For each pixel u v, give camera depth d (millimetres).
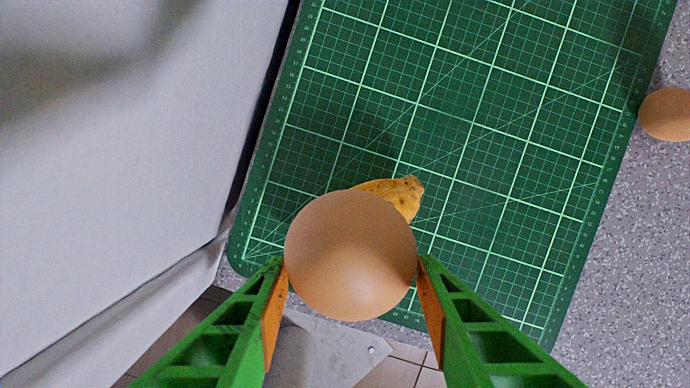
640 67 360
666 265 377
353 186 361
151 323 265
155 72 165
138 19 141
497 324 100
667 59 363
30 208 118
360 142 359
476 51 355
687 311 380
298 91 355
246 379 91
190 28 184
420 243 366
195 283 351
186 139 223
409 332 376
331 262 112
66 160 127
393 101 357
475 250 368
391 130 359
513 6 353
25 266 123
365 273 114
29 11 95
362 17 351
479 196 365
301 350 1149
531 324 374
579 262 371
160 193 211
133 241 197
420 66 355
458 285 120
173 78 183
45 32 102
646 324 380
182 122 210
